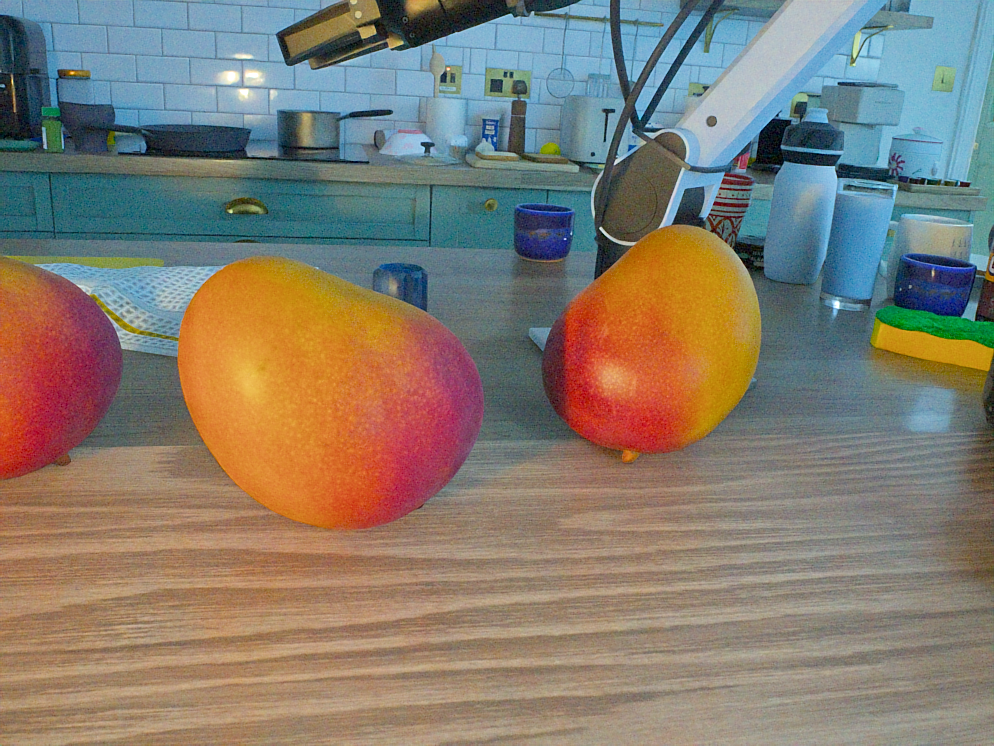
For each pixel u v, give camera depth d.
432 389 0.362
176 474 0.441
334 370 0.343
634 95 0.521
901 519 0.443
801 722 0.292
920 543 0.419
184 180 1.984
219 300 0.345
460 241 2.165
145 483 0.429
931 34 2.834
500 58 2.595
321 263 0.953
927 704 0.303
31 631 0.311
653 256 0.470
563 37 2.573
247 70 2.472
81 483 0.424
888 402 0.624
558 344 0.473
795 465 0.502
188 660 0.303
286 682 0.296
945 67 2.876
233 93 2.486
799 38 0.529
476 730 0.280
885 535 0.425
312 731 0.274
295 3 2.437
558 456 0.494
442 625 0.333
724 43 2.709
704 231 0.488
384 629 0.329
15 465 0.394
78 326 0.404
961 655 0.333
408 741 0.273
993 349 0.712
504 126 2.668
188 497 0.418
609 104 2.277
